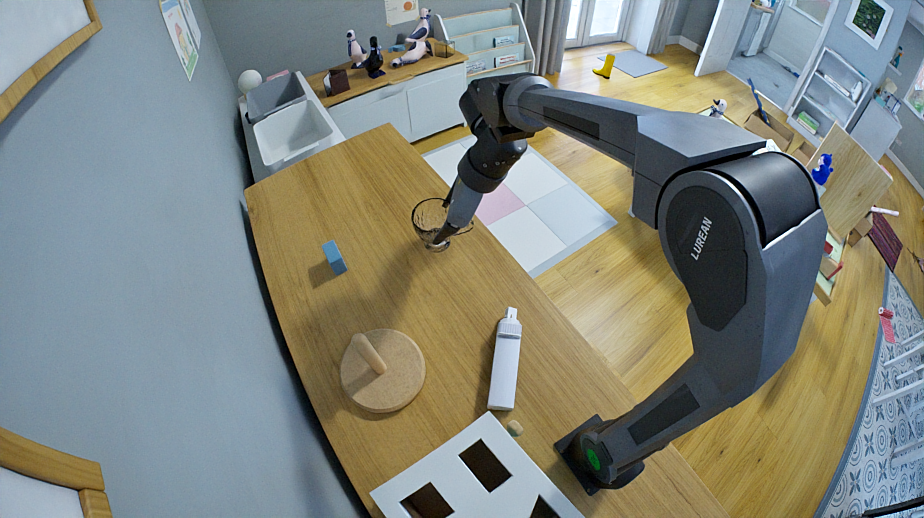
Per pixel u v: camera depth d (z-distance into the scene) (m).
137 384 0.148
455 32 1.936
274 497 0.233
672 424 0.197
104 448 0.092
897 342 1.094
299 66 1.609
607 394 0.463
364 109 1.587
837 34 1.612
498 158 0.404
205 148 0.564
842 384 1.045
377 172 0.728
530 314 0.541
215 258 0.416
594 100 0.220
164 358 0.196
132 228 0.215
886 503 0.544
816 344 1.197
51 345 0.084
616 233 1.602
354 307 0.547
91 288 0.136
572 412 0.451
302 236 0.630
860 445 0.824
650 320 1.338
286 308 0.542
